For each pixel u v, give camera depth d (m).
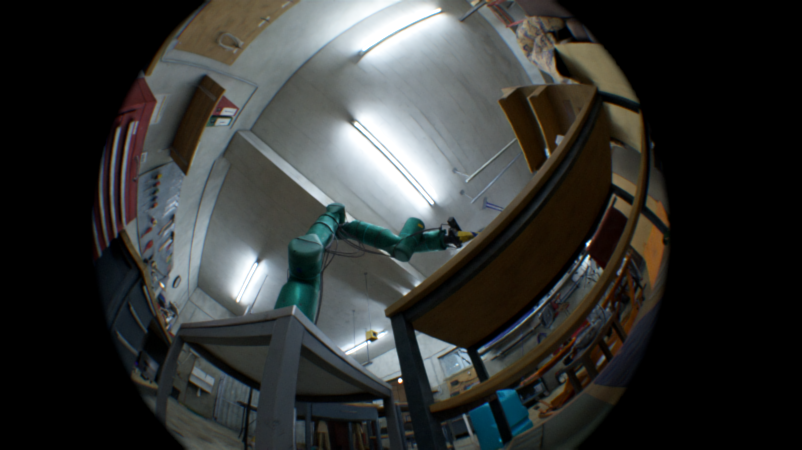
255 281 2.834
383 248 0.833
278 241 2.519
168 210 0.900
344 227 0.916
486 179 2.448
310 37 0.996
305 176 2.139
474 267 0.323
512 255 0.360
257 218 2.294
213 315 2.711
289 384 0.113
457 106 1.896
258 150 1.596
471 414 0.962
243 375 0.304
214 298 2.965
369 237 0.845
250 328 0.167
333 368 0.203
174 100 0.327
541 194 0.274
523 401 1.282
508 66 1.507
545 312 1.290
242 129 1.520
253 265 2.664
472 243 0.339
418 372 0.258
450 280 0.349
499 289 0.417
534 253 0.375
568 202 0.313
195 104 0.523
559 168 0.253
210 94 0.537
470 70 1.615
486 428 0.710
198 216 1.685
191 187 1.193
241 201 2.127
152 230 0.698
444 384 2.841
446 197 2.524
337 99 1.736
